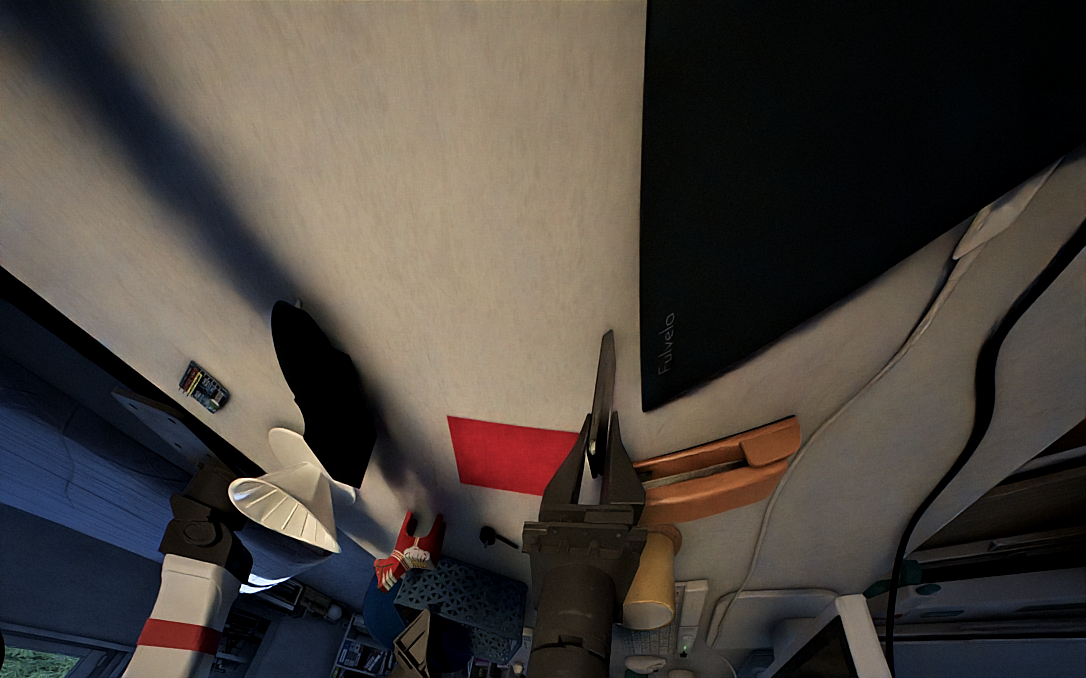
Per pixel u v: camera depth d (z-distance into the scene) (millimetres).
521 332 225
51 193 261
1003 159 155
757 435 245
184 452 446
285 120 190
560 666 153
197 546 425
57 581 2557
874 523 310
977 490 278
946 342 209
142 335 325
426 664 457
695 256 171
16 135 244
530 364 240
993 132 150
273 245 231
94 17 195
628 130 162
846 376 221
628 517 157
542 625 175
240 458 1757
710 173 154
